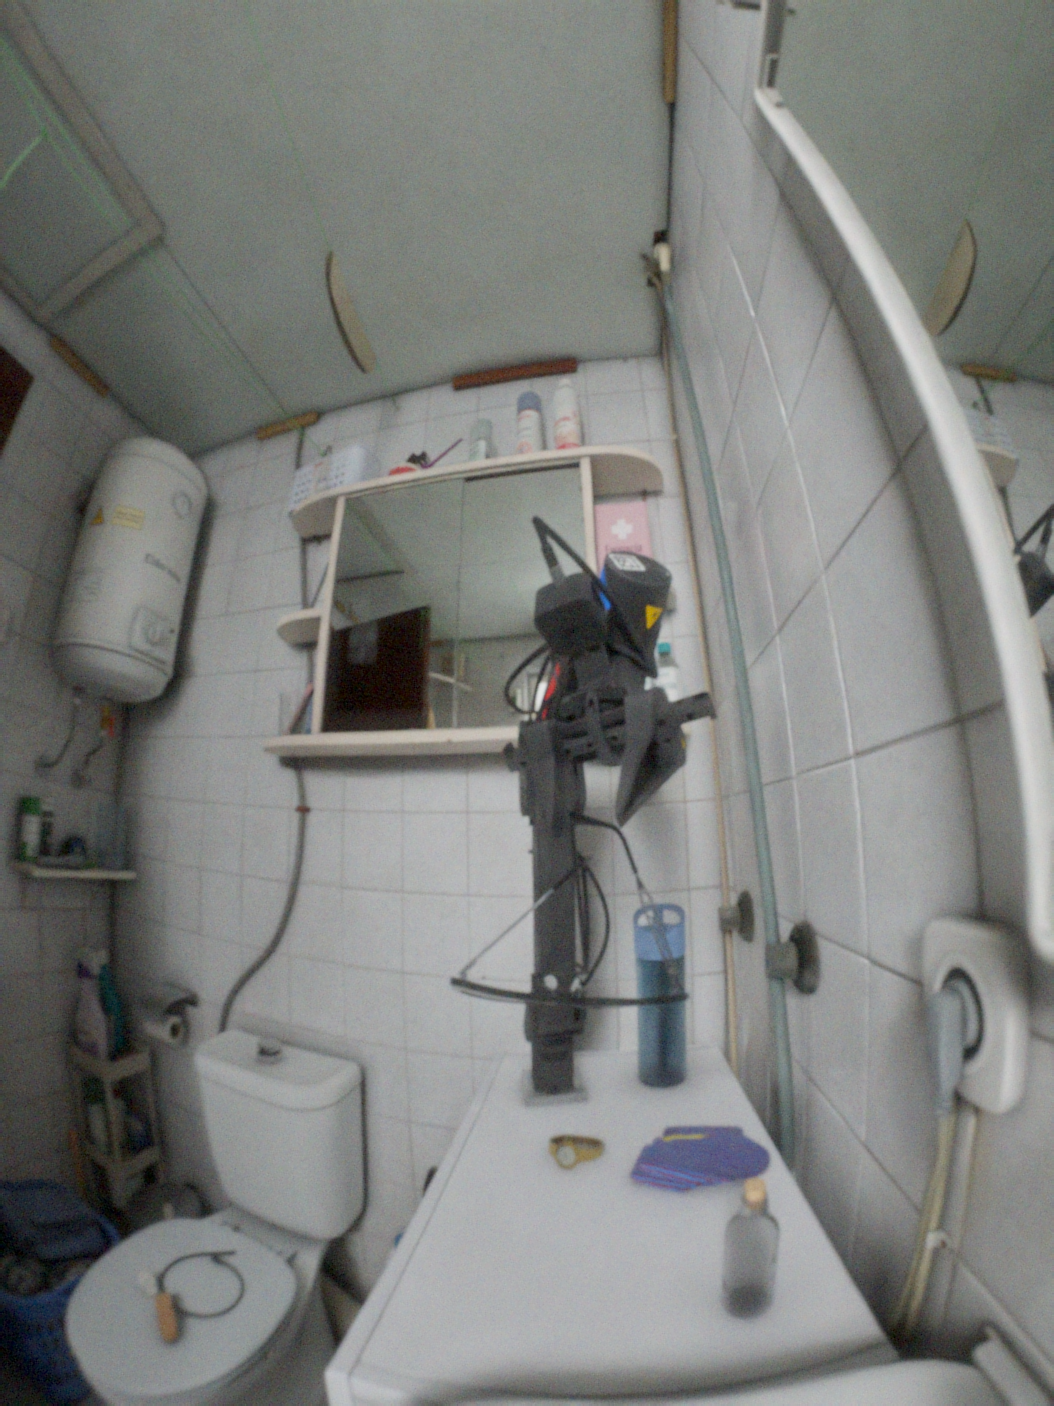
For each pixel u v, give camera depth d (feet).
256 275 2.992
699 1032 2.702
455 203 2.770
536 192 2.737
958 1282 0.419
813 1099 1.310
